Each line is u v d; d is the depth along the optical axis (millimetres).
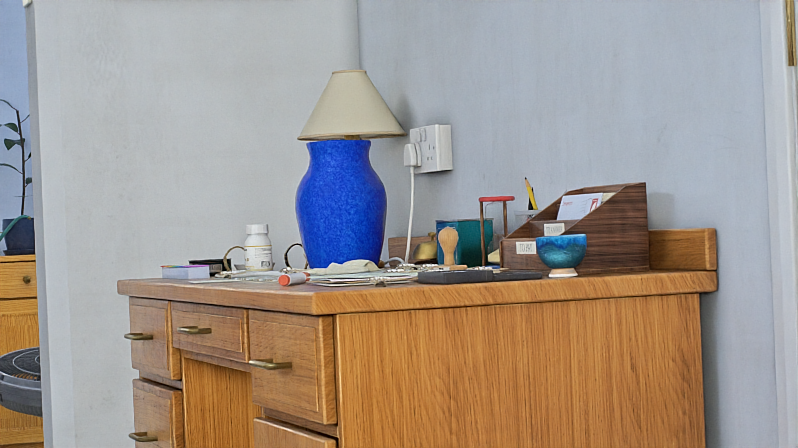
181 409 3401
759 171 2532
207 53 4050
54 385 3966
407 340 2506
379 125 3771
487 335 2544
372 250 3593
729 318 2627
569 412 2581
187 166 4032
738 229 2593
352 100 3785
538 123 3234
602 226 2725
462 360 2531
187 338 3243
